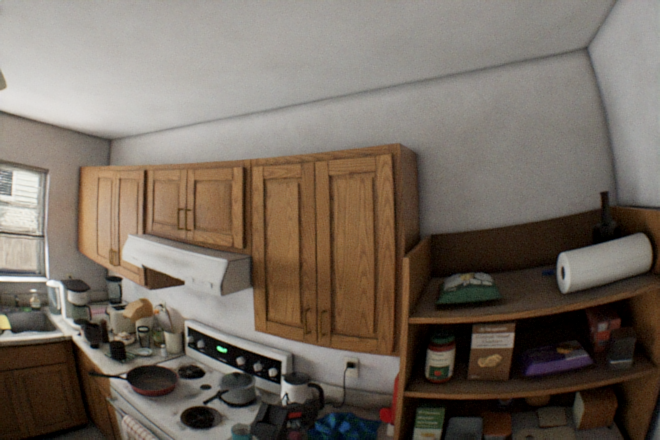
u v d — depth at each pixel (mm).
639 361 298
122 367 1104
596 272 480
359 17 837
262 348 1251
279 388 1104
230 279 1023
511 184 994
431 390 571
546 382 428
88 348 1188
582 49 933
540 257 836
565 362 440
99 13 739
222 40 945
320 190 1057
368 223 942
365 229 941
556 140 934
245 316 1410
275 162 1205
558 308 478
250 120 1727
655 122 492
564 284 543
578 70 933
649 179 520
